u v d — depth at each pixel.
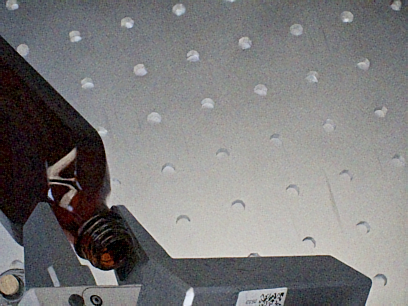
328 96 0.932
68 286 0.369
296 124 0.923
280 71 0.939
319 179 0.908
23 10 0.953
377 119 0.927
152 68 0.937
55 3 0.956
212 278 0.323
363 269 0.883
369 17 0.958
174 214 0.895
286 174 0.908
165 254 0.434
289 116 0.926
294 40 0.949
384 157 0.915
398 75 0.941
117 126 0.919
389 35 0.953
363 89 0.935
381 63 0.944
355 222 0.896
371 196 0.904
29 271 0.411
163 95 0.929
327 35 0.951
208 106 0.940
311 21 0.956
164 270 0.320
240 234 0.891
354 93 0.934
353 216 0.898
